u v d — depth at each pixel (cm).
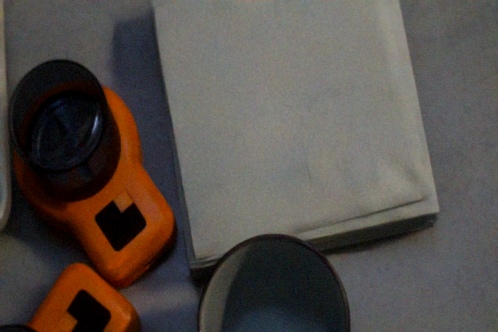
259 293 72.5
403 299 73.2
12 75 77.9
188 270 74.2
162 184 75.7
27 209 75.6
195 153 72.4
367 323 73.0
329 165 72.0
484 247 73.9
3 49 74.0
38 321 70.7
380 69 73.4
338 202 71.4
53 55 78.2
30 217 75.5
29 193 72.9
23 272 74.6
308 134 72.5
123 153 73.1
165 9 74.9
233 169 72.1
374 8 74.4
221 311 70.1
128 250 71.6
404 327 72.8
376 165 71.8
